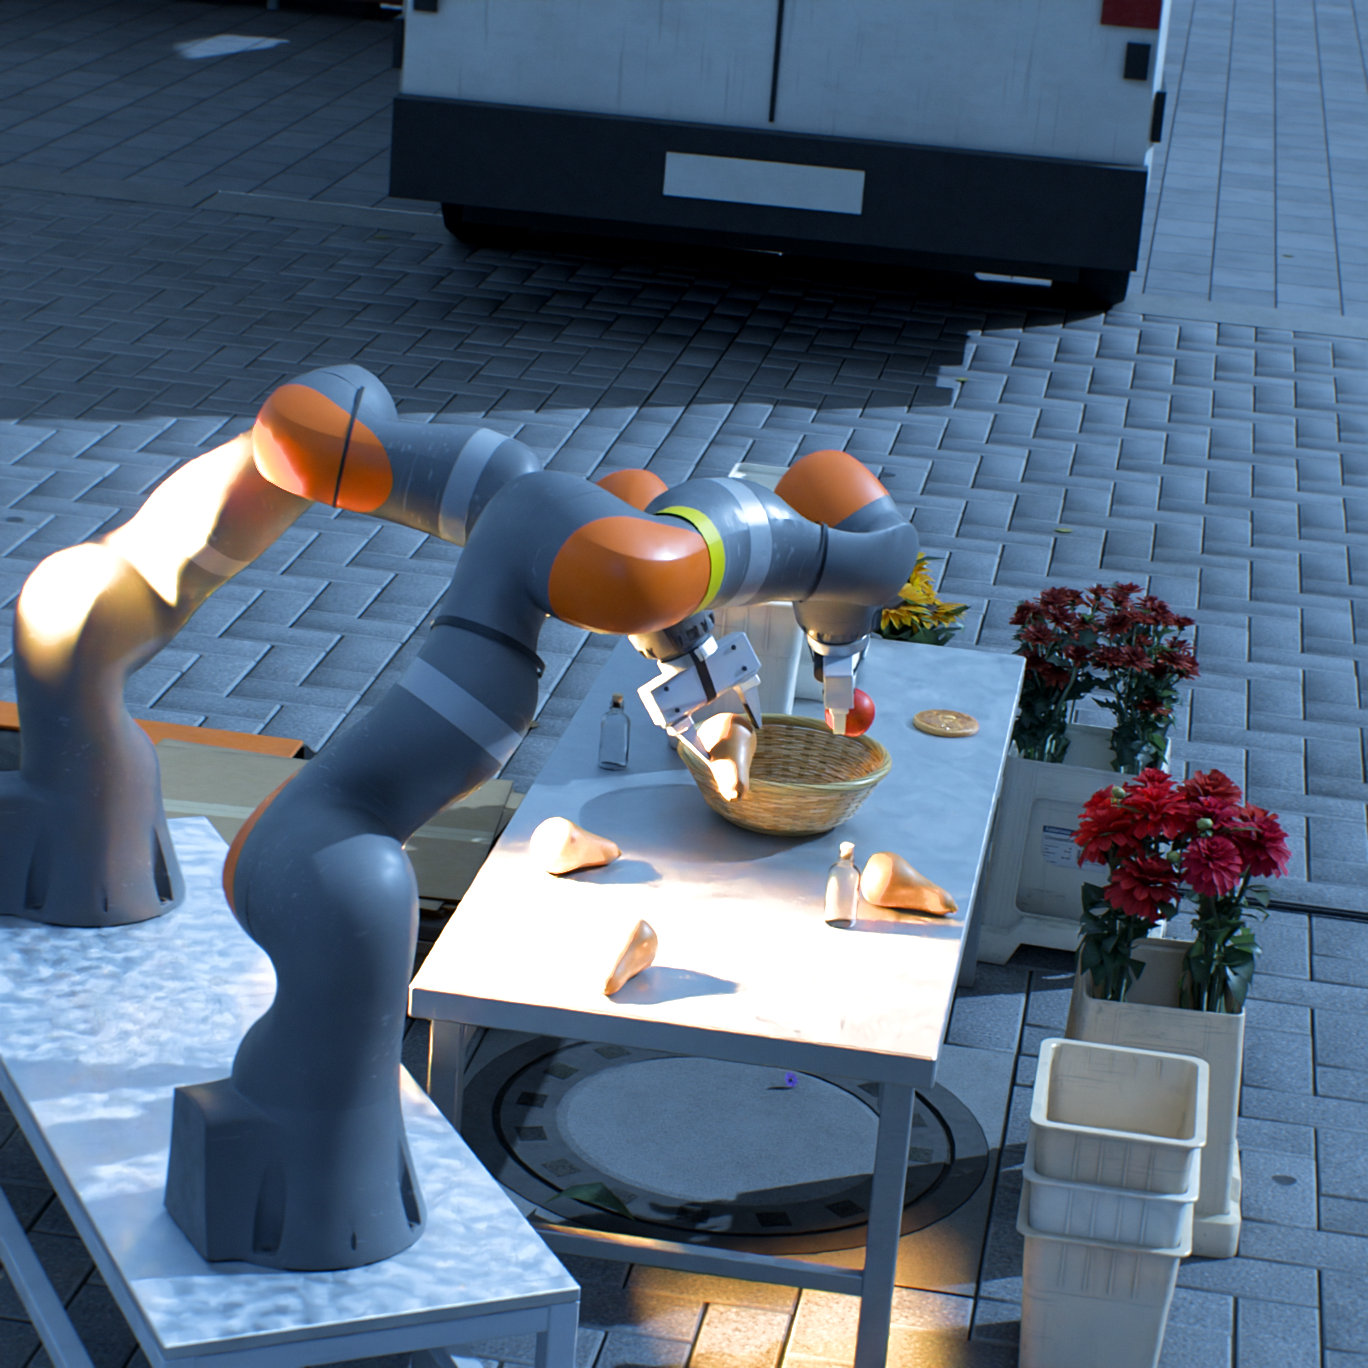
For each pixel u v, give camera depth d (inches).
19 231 395.97
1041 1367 164.99
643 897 166.72
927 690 199.89
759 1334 169.63
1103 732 219.77
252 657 260.26
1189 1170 161.03
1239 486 331.59
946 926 166.33
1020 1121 194.77
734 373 358.56
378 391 159.43
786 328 380.12
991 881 215.13
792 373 361.39
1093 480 329.13
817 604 149.94
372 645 265.31
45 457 307.47
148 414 324.60
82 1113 148.65
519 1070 196.01
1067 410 355.14
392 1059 137.65
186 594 164.42
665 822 176.46
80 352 344.52
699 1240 178.31
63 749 165.73
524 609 138.06
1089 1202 161.60
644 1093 194.38
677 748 177.11
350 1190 137.41
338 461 154.97
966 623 282.88
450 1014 154.95
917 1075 152.34
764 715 182.25
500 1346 166.54
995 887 215.12
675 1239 178.21
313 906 133.03
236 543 160.91
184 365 342.98
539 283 392.00
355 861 133.70
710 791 175.28
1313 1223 185.67
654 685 155.81
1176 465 337.44
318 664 260.56
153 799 169.16
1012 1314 173.55
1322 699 271.39
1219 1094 179.16
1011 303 402.35
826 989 158.05
